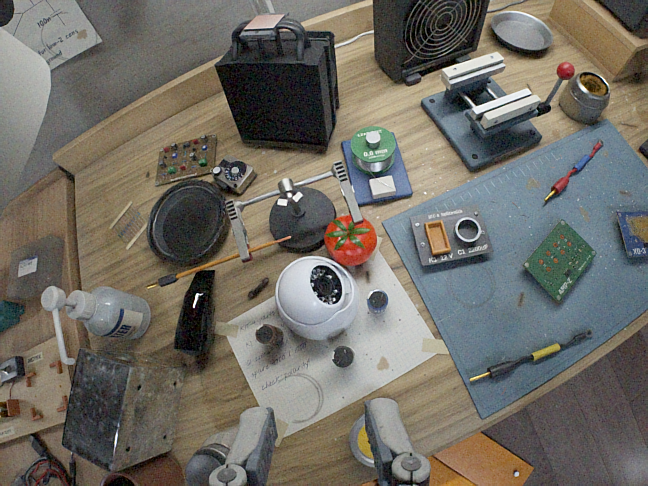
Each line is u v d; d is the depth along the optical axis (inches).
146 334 15.40
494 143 15.17
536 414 36.85
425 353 13.21
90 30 13.23
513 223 14.23
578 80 14.05
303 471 12.39
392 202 15.60
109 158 19.81
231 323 14.90
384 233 15.18
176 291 15.88
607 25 14.13
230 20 16.61
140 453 11.13
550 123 15.68
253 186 17.08
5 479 13.77
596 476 32.31
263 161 17.49
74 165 19.33
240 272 15.67
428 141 16.38
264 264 15.60
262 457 3.98
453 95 15.63
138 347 15.25
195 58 17.93
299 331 13.28
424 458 3.49
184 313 13.84
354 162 16.13
